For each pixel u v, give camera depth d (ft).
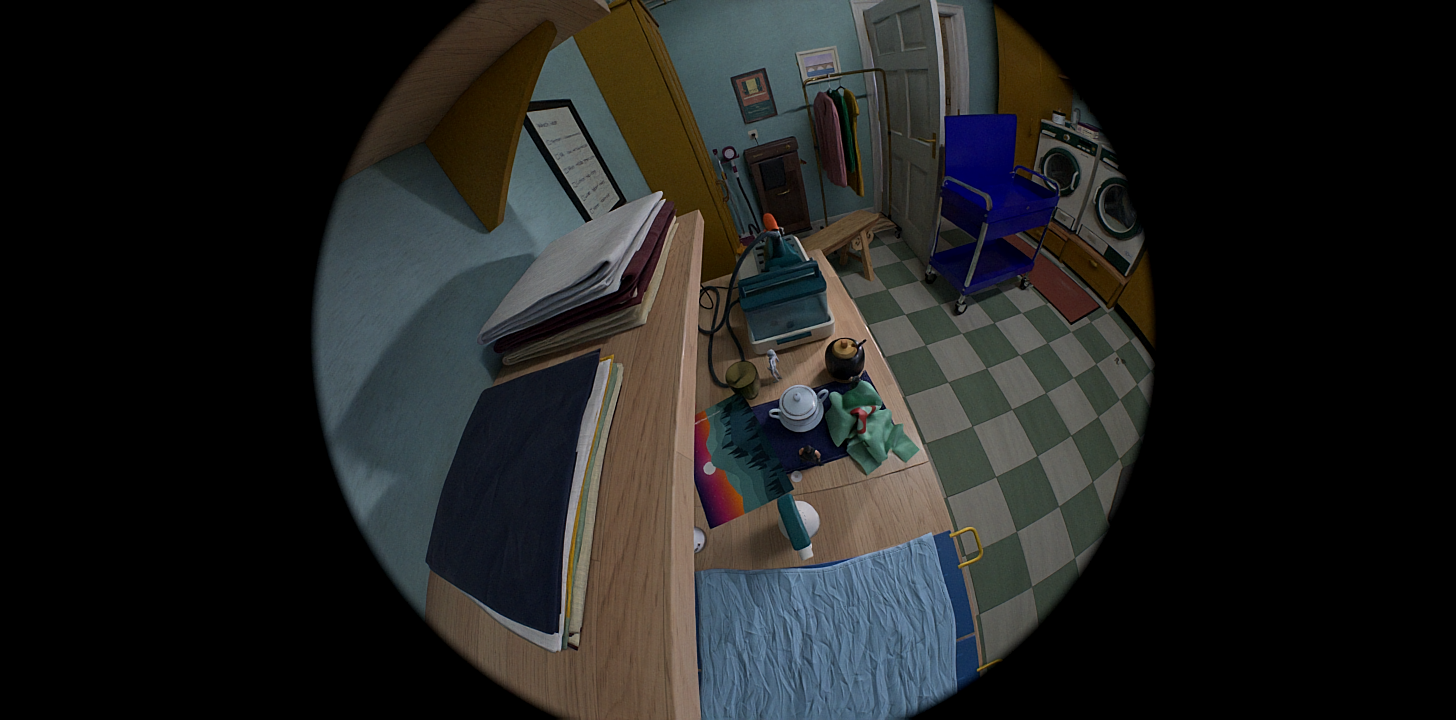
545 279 0.918
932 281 5.892
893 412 1.781
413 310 0.609
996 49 3.574
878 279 6.658
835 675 0.782
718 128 6.420
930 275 5.702
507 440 0.527
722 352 2.742
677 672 0.219
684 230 1.178
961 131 3.364
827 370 2.168
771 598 1.217
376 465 0.360
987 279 4.637
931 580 0.980
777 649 0.985
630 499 0.432
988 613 1.711
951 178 3.753
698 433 2.207
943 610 0.830
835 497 1.549
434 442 0.590
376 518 0.289
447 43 0.241
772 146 6.522
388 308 0.510
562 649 0.245
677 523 0.394
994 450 3.209
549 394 0.586
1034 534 2.082
